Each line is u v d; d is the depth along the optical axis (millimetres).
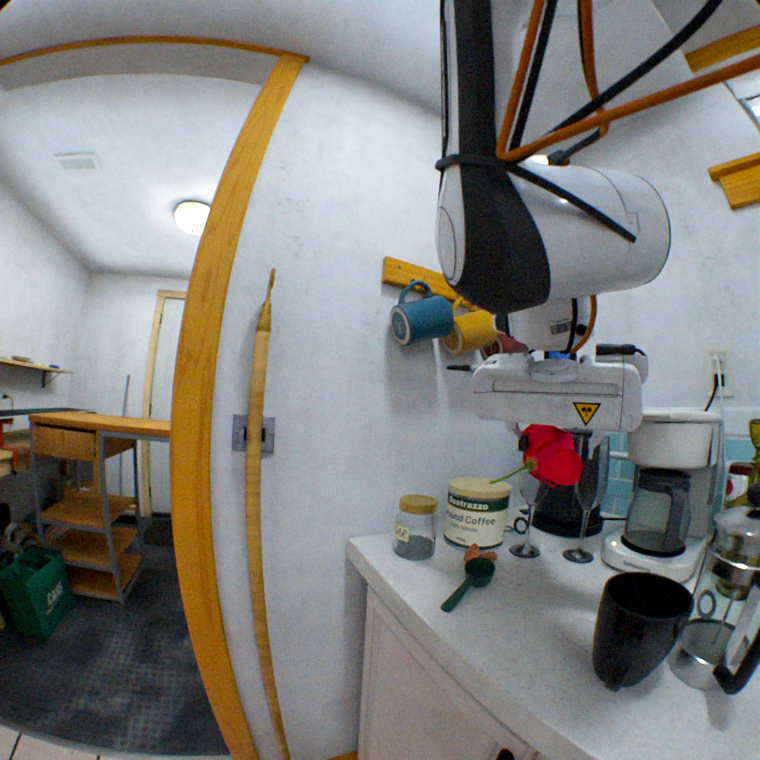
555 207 126
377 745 379
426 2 307
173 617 1031
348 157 539
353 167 545
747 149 208
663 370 521
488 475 686
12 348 983
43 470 1354
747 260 301
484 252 142
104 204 1069
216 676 368
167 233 1526
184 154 902
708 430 275
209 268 411
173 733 425
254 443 415
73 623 666
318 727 460
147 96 541
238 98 678
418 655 315
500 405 337
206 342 411
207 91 612
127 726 361
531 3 59
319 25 374
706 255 394
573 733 104
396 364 578
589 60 57
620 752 69
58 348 1551
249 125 423
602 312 678
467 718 213
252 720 394
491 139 114
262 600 394
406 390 587
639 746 66
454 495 503
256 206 457
